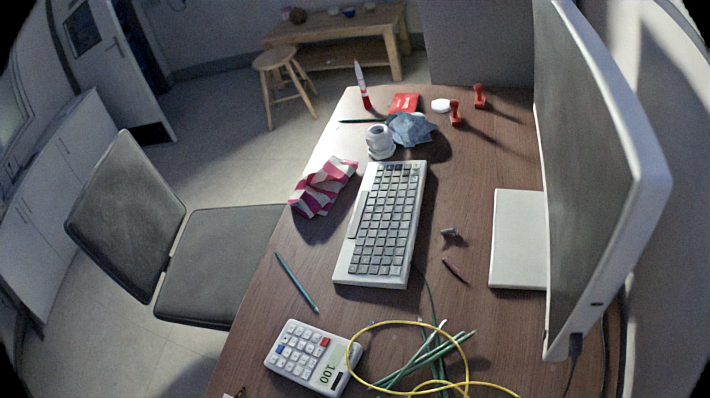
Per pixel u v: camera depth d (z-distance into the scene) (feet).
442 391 1.636
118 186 3.208
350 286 2.171
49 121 6.797
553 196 1.554
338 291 2.165
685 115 0.935
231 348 2.035
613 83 0.739
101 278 6.120
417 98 3.203
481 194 2.402
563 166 1.328
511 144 2.648
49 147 5.813
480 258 2.093
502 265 1.983
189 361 4.594
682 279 0.957
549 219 1.635
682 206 1.034
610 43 1.856
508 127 2.780
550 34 1.378
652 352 1.097
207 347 4.714
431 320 1.895
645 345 1.211
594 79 0.799
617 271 0.751
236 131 8.252
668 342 0.949
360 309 2.056
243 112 8.787
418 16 8.252
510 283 1.897
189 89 11.007
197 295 3.463
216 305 3.333
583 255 0.940
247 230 3.867
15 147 5.521
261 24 9.444
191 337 4.869
